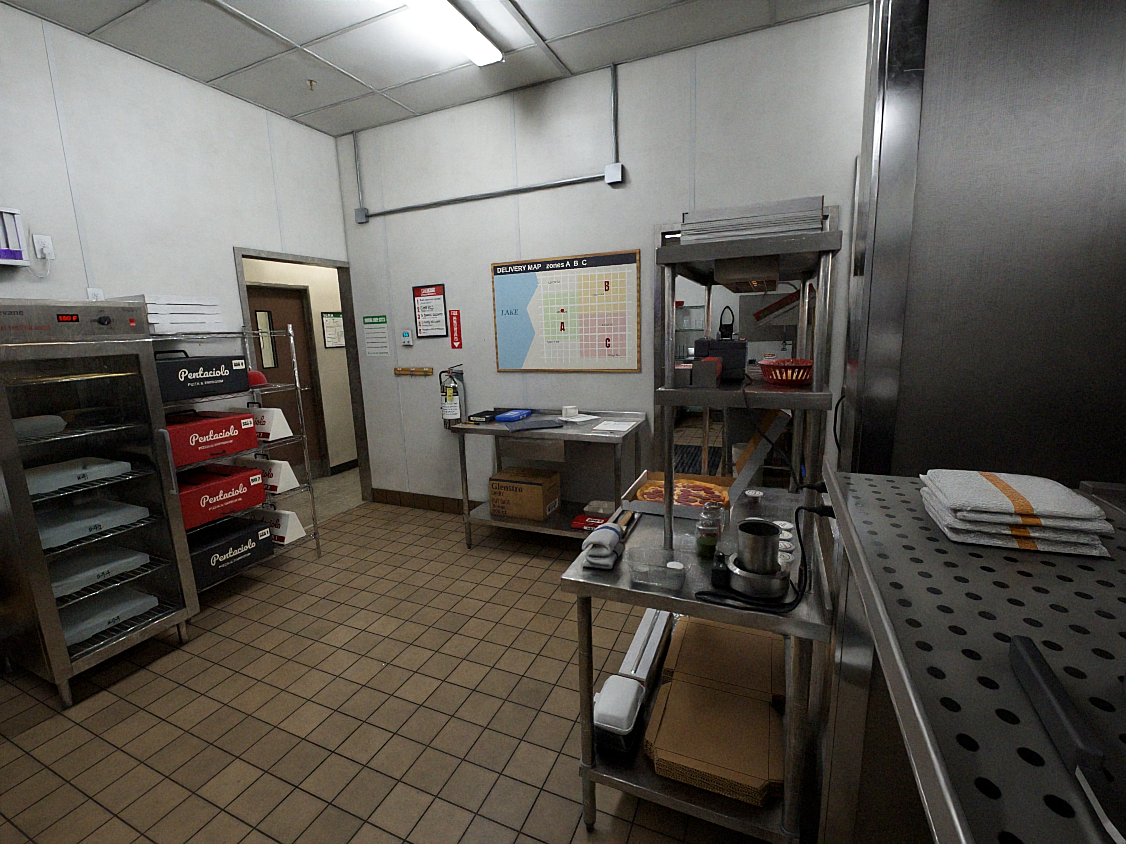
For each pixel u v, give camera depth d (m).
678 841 1.461
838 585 1.056
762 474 4.614
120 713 2.037
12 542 1.896
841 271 2.777
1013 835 0.187
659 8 2.515
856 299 0.992
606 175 3.159
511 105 3.373
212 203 3.161
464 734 1.888
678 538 1.547
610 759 1.473
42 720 2.004
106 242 2.660
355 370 4.379
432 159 3.696
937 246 0.874
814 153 2.727
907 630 0.317
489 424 3.360
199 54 2.761
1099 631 0.306
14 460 1.844
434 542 3.645
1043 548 0.409
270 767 1.762
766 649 1.859
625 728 1.454
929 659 0.289
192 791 1.672
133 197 2.764
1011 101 0.800
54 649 1.971
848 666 1.051
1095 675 0.269
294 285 4.956
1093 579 0.366
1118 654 0.284
